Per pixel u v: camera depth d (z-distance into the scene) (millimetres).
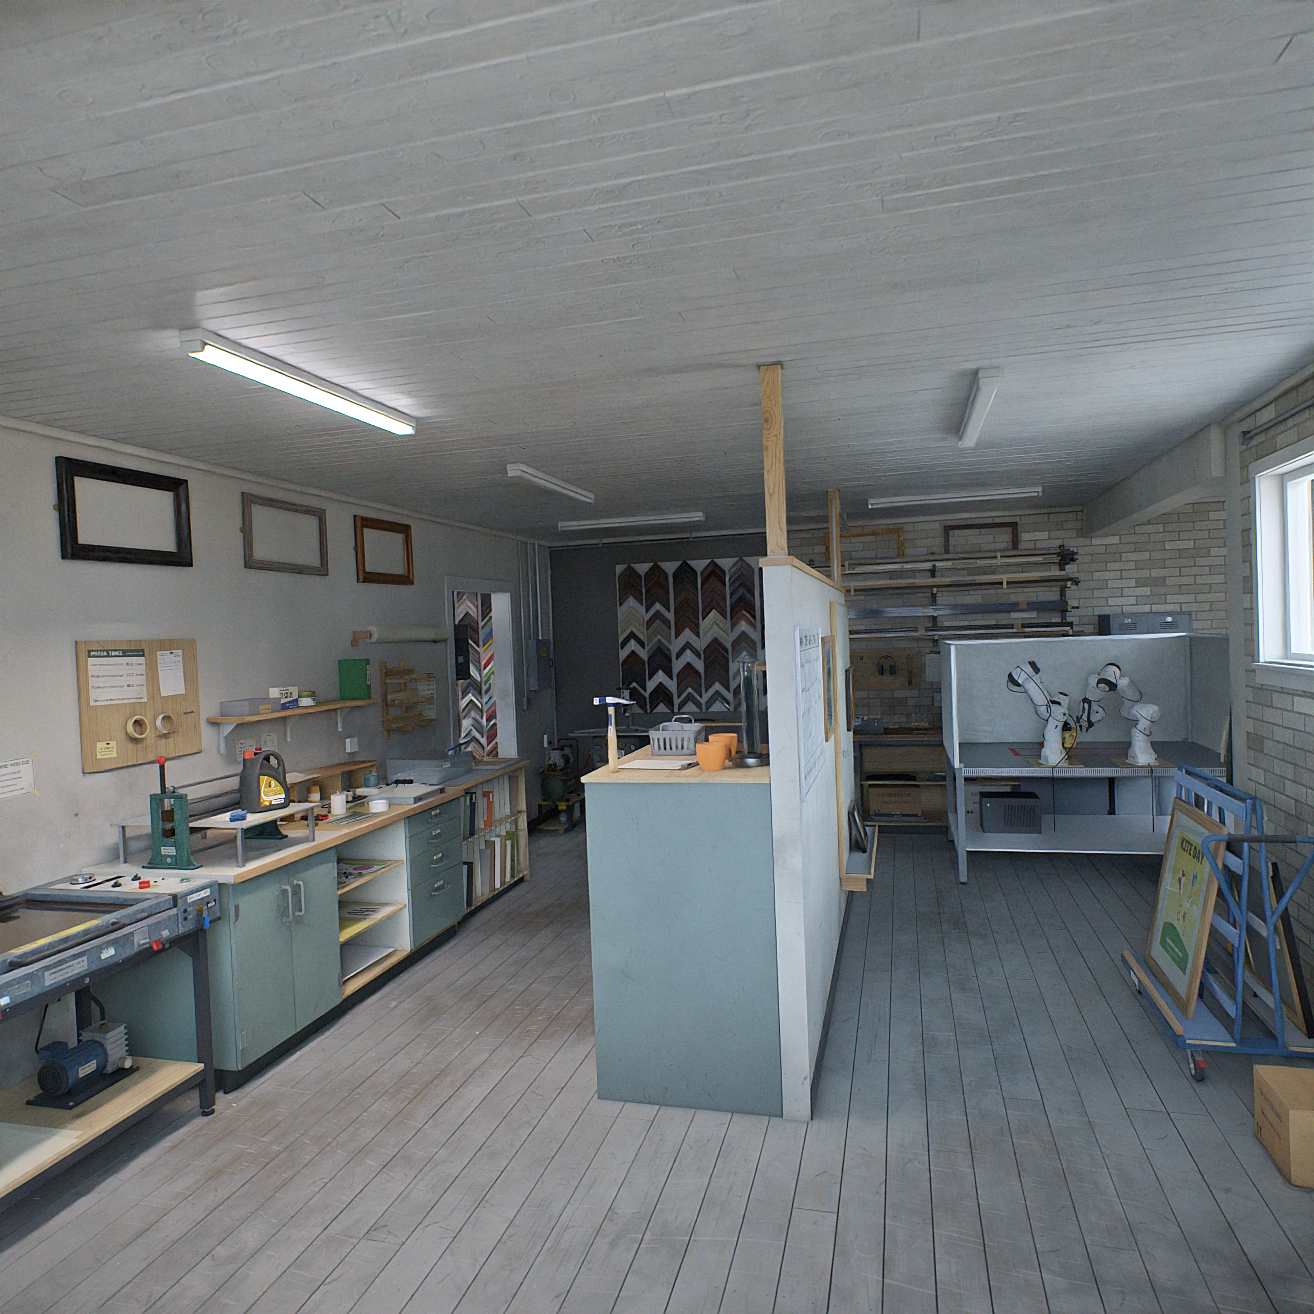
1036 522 7837
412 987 4701
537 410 3762
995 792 6797
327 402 3265
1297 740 3811
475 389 3411
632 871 3424
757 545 8467
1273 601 4111
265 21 1365
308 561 5334
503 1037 4068
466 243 2153
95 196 1870
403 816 4811
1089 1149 3034
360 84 1527
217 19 1358
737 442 4566
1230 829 6976
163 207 1924
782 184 1929
